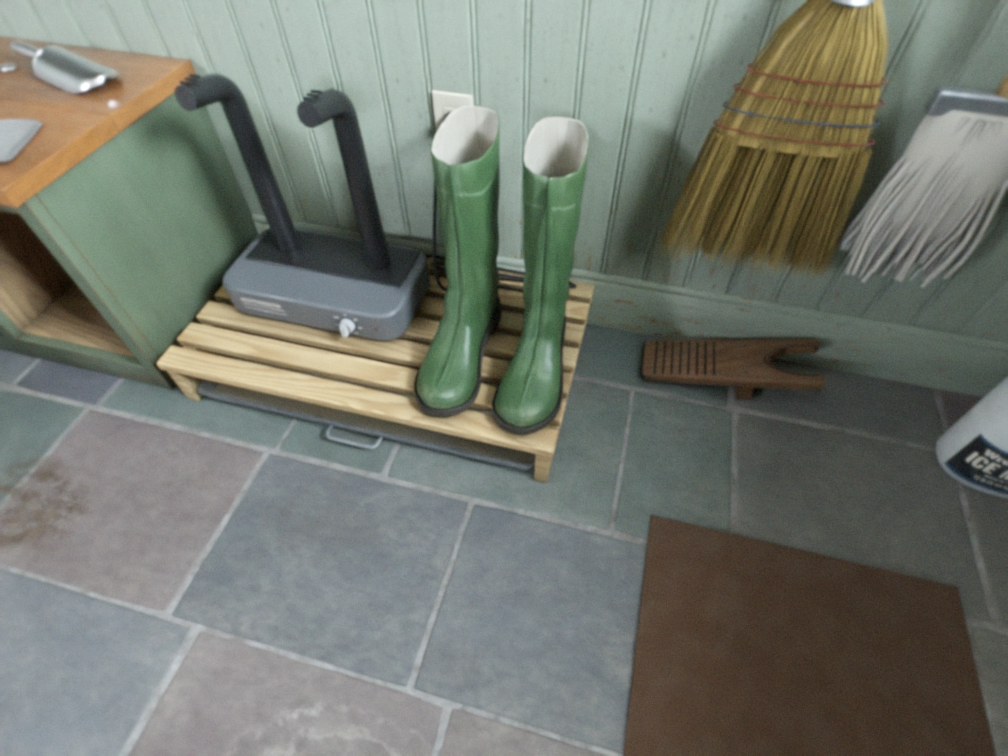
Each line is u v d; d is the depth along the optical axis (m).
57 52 0.903
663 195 0.951
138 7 0.934
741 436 1.042
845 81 0.685
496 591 0.868
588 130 0.898
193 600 0.860
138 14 0.943
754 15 0.724
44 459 1.016
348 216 1.170
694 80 0.804
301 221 1.218
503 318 1.071
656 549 0.901
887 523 0.936
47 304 1.168
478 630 0.833
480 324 0.972
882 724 0.751
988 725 0.750
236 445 1.033
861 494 0.969
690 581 0.869
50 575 0.884
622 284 1.113
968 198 0.745
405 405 0.944
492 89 0.887
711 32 0.751
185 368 0.995
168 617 0.846
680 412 1.077
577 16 0.777
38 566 0.893
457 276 0.882
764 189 0.820
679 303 1.112
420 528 0.932
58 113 0.859
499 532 0.927
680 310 1.125
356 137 0.848
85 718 0.763
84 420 1.067
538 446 0.894
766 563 0.887
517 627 0.835
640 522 0.937
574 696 0.779
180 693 0.782
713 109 0.825
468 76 0.881
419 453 1.020
